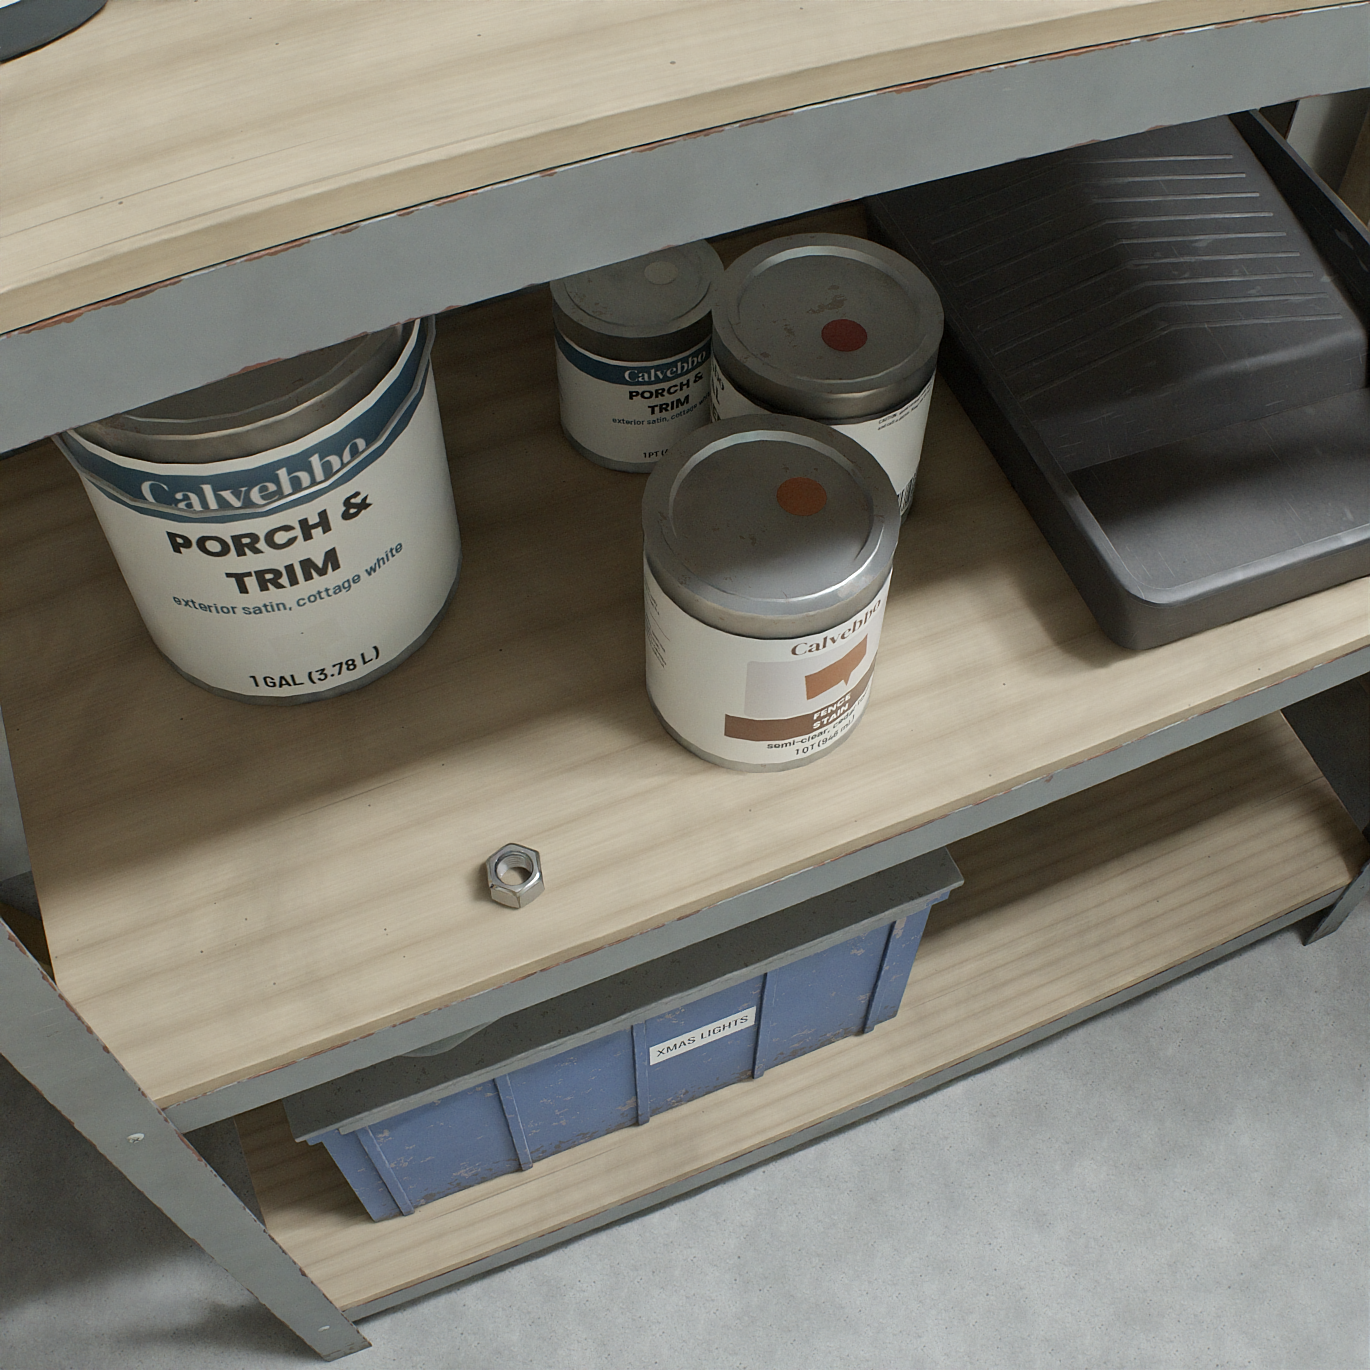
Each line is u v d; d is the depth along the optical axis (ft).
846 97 1.207
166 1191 2.347
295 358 2.020
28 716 2.439
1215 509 2.698
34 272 1.034
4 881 3.784
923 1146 3.874
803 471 2.219
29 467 2.723
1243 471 2.749
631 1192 3.409
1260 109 3.353
